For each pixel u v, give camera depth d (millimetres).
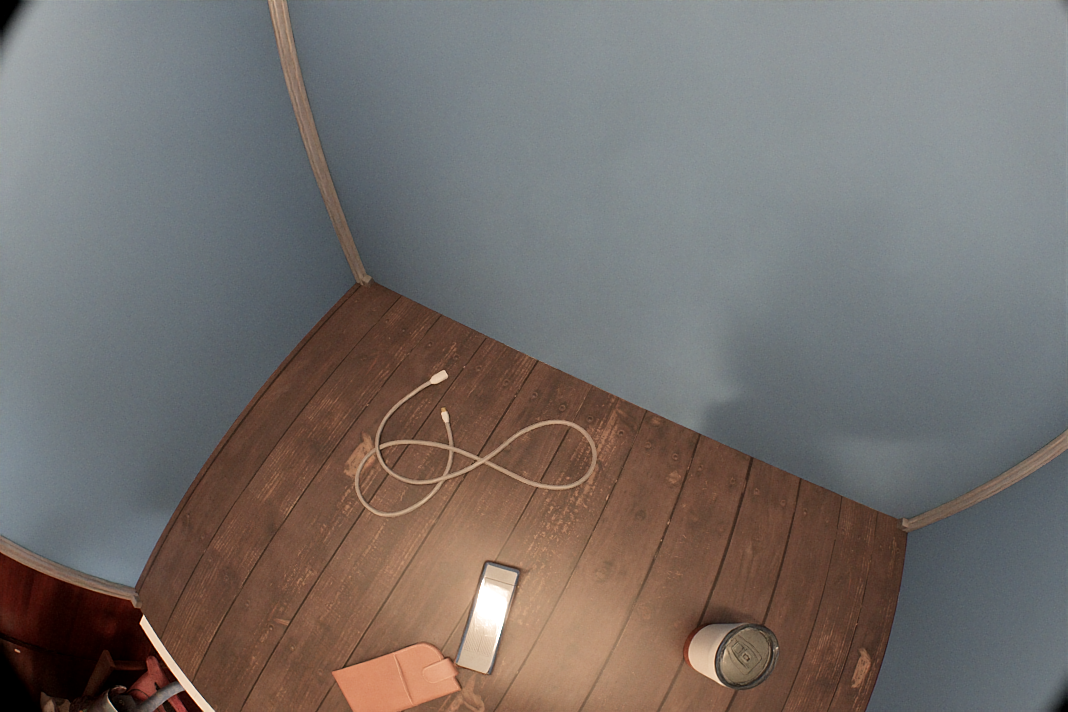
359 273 725
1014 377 209
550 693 367
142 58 174
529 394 628
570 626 426
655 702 357
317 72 385
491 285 570
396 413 593
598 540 498
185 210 343
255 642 344
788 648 385
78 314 220
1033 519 179
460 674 376
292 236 550
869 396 363
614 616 435
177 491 435
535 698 362
